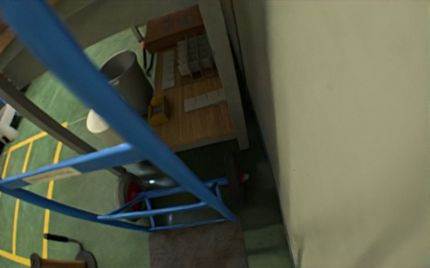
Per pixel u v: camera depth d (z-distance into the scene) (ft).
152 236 2.483
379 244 0.315
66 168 0.682
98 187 3.062
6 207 3.417
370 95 0.298
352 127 0.388
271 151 1.839
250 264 2.101
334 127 0.479
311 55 0.502
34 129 4.465
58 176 0.736
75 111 4.229
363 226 0.387
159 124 2.609
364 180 0.370
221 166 2.781
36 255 1.651
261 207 2.400
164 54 3.323
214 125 2.408
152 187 2.854
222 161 2.813
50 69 0.297
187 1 1.238
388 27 0.200
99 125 2.354
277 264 2.033
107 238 2.603
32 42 0.238
